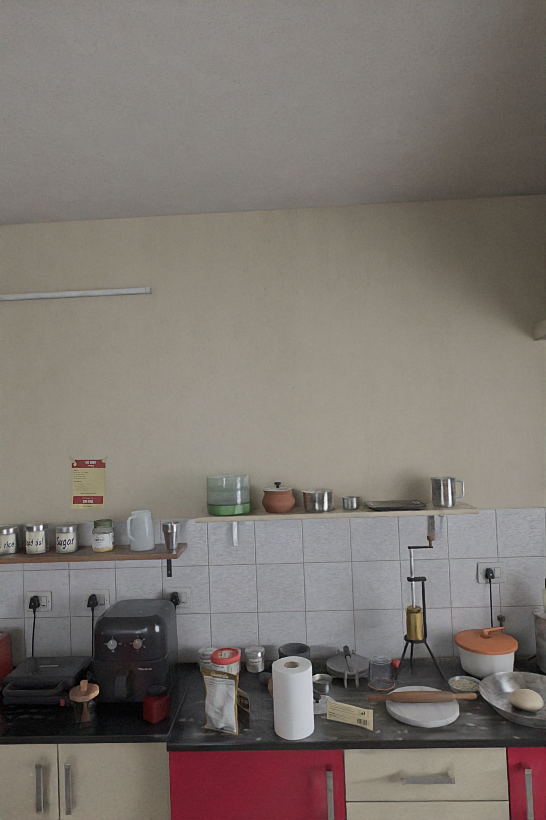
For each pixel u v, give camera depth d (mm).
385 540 2295
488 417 2296
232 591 2319
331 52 1381
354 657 2210
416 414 2310
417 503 2155
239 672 2203
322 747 1695
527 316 2301
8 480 2383
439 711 1788
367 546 2298
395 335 2324
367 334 2330
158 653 1960
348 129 1746
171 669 2055
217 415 2349
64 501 2369
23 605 2358
